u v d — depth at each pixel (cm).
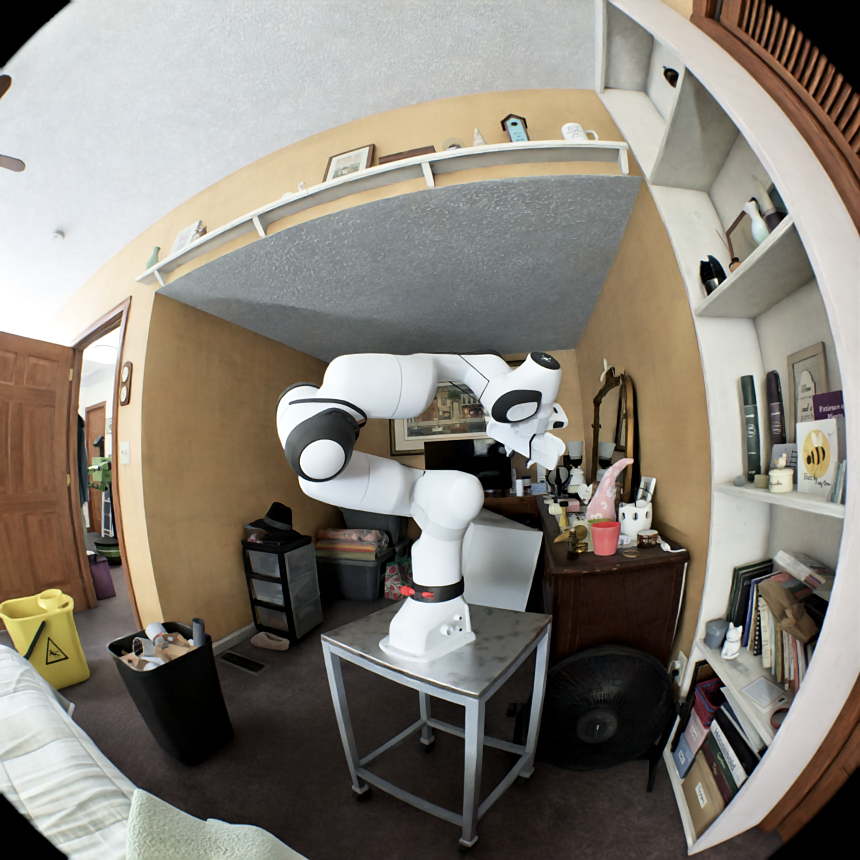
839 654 18.7
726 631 65.7
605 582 98.0
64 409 177.1
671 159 69.5
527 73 90.6
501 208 119.9
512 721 115.1
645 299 121.5
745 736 33.2
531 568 164.7
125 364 149.9
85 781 14.7
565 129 88.4
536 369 71.3
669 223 84.0
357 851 47.7
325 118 117.1
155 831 12.5
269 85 89.3
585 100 93.1
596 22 52.4
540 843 45.9
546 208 117.7
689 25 25.8
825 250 24.6
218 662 156.3
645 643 91.6
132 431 146.2
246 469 222.7
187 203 149.3
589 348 253.9
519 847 46.1
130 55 40.2
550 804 62.7
